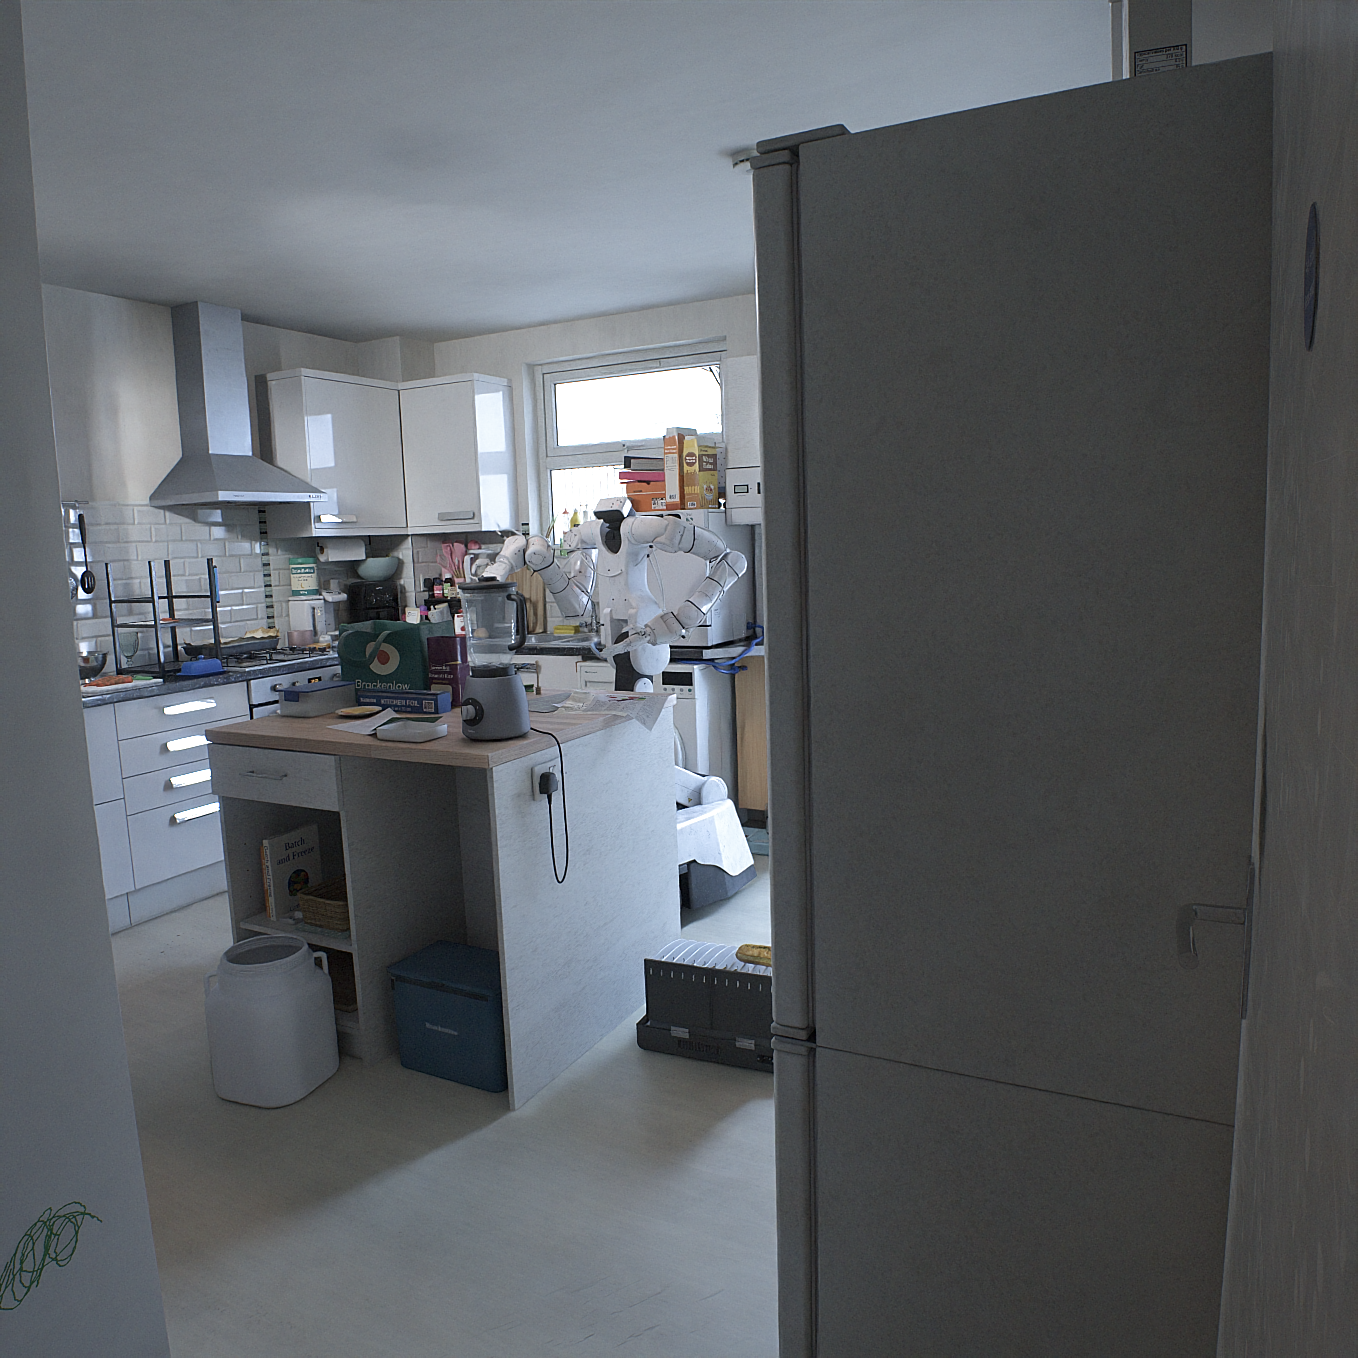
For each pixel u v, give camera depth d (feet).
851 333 3.911
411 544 17.922
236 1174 7.430
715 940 11.626
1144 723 3.614
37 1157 4.133
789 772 4.281
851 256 3.869
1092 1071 3.861
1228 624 3.446
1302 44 1.950
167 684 12.692
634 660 12.075
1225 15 4.890
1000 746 3.862
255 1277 6.333
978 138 3.600
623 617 12.195
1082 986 3.837
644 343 16.325
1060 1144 3.955
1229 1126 3.658
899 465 3.895
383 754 8.252
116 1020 4.450
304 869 9.874
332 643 16.896
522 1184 7.252
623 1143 7.726
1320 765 1.482
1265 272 3.252
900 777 4.061
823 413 4.005
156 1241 6.683
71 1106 4.266
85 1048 4.321
